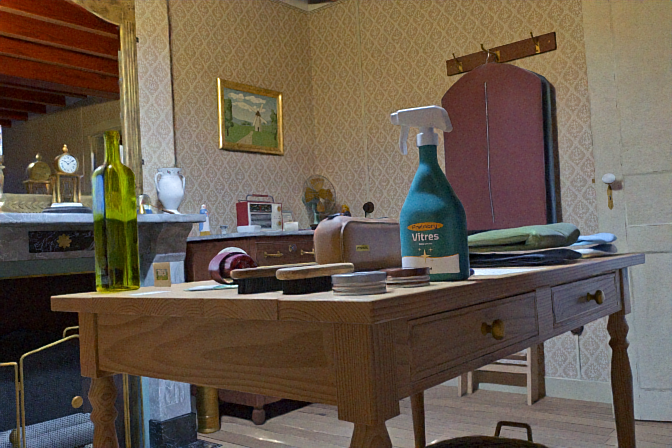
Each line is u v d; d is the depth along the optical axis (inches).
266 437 107.73
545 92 121.13
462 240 35.97
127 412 96.33
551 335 46.57
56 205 89.59
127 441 95.66
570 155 121.53
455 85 130.05
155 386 103.59
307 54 163.81
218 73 139.60
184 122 131.37
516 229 48.77
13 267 89.16
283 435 108.32
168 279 49.51
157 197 110.13
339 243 46.37
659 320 103.36
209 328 36.45
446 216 35.93
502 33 130.37
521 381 127.58
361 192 154.39
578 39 120.40
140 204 97.94
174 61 130.48
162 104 112.34
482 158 125.55
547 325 46.10
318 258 47.43
